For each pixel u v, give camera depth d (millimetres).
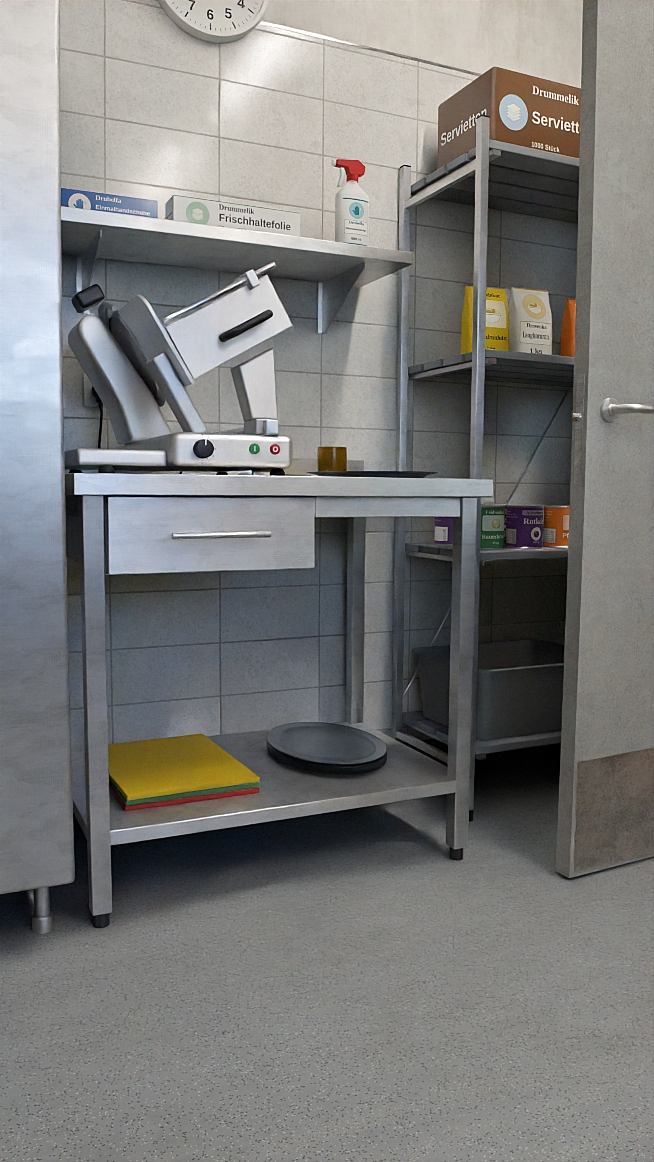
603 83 1847
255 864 2104
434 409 2709
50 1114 1239
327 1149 1180
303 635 2600
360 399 2603
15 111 1504
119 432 2115
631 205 1914
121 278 2286
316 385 2541
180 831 1832
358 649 2596
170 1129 1214
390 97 2549
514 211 2733
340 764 2155
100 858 1766
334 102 2479
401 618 2697
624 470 1975
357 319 2574
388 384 2636
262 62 2382
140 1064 1355
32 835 1636
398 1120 1238
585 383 1910
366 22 2495
